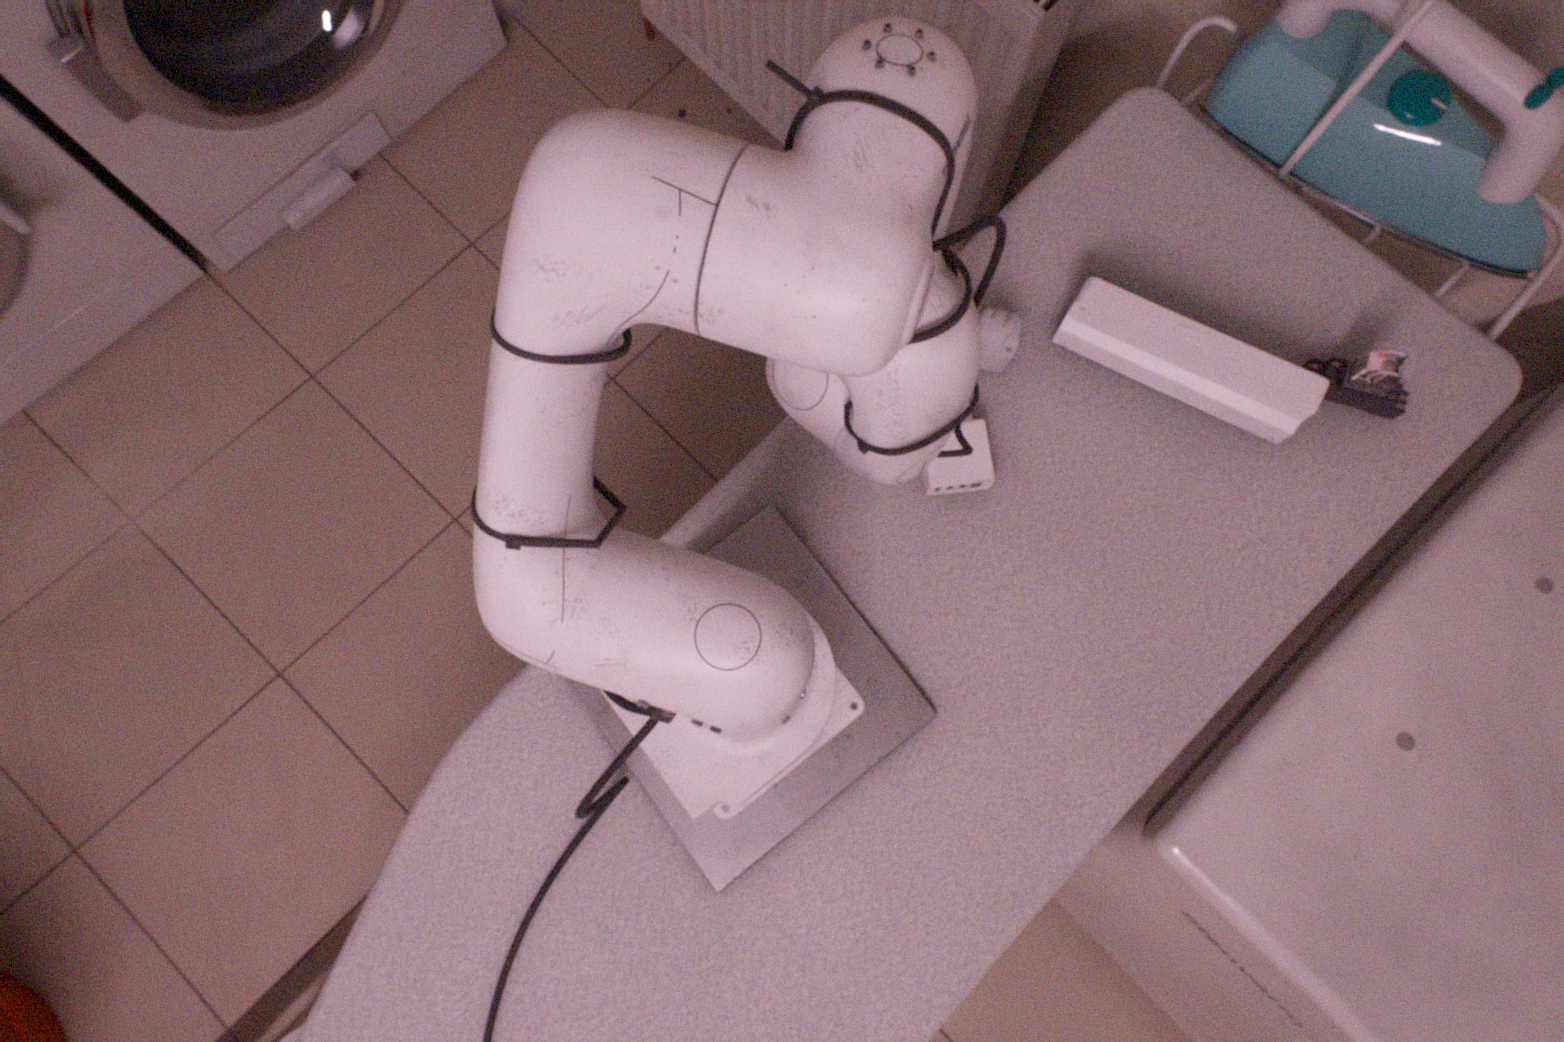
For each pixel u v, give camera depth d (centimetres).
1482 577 85.9
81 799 164.2
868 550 83.2
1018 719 80.3
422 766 165.1
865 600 82.3
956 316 55.7
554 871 77.1
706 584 53.4
